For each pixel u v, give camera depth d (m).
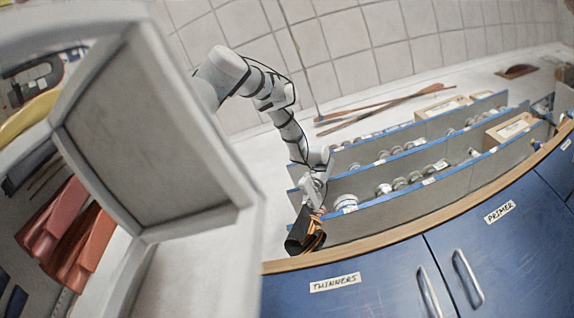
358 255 0.463
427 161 1.175
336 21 2.305
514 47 2.066
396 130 1.390
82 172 0.262
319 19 2.302
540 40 1.772
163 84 0.194
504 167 0.872
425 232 0.425
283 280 0.473
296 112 2.907
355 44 2.438
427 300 0.290
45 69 0.835
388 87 2.663
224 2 2.190
